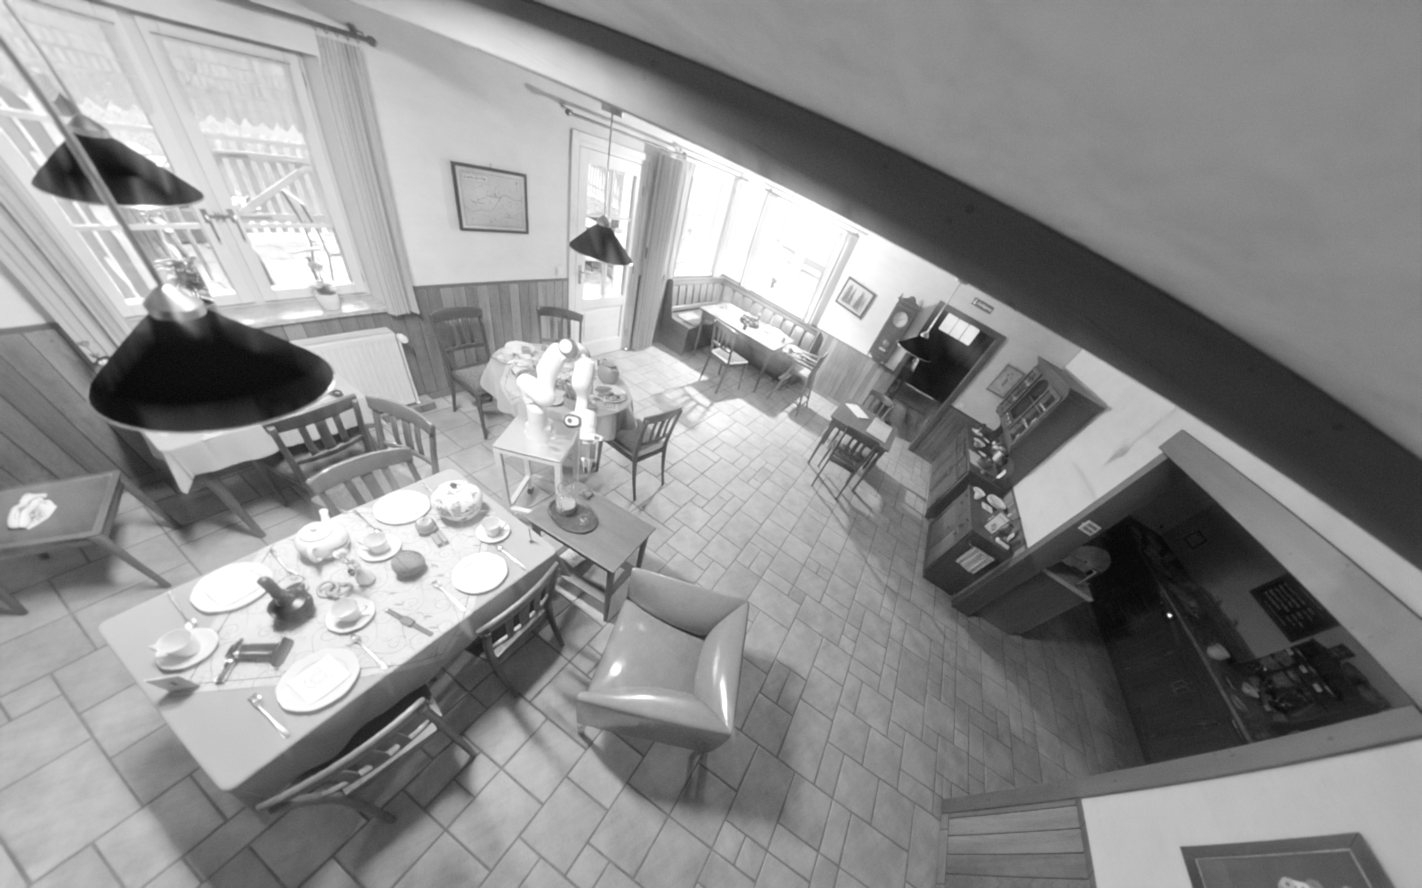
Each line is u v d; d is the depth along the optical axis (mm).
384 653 1241
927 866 2008
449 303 2760
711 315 5002
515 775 1673
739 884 1687
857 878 1861
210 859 1160
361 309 2292
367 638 1251
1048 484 3381
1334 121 132
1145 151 238
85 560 1535
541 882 1464
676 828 1754
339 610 1243
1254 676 3140
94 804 1119
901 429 6579
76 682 1285
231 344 690
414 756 1583
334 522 1467
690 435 4084
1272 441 578
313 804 999
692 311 5638
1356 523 571
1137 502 2463
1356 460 534
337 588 1300
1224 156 195
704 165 4173
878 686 2733
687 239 4760
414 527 1582
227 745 945
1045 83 228
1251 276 322
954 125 383
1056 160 333
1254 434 586
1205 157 206
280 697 1046
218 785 889
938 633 3348
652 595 1896
